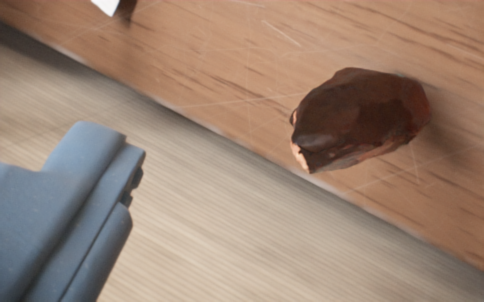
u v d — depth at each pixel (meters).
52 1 0.297
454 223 0.246
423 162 0.246
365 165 0.255
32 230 0.104
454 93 0.236
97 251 0.108
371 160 0.253
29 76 0.308
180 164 0.281
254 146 0.272
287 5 0.254
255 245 0.253
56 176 0.117
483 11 0.227
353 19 0.245
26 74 0.308
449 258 0.270
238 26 0.264
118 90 0.313
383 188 0.254
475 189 0.240
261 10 0.259
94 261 0.106
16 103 0.291
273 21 0.258
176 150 0.288
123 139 0.135
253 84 0.266
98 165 0.125
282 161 0.268
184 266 0.238
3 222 0.103
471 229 0.244
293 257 0.253
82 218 0.112
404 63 0.241
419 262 0.265
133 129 0.293
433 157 0.244
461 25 0.231
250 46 0.264
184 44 0.275
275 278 0.243
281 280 0.242
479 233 0.243
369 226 0.275
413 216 0.251
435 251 0.272
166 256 0.240
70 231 0.108
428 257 0.268
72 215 0.110
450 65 0.235
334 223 0.272
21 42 0.328
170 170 0.277
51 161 0.124
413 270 0.261
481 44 0.230
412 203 0.250
